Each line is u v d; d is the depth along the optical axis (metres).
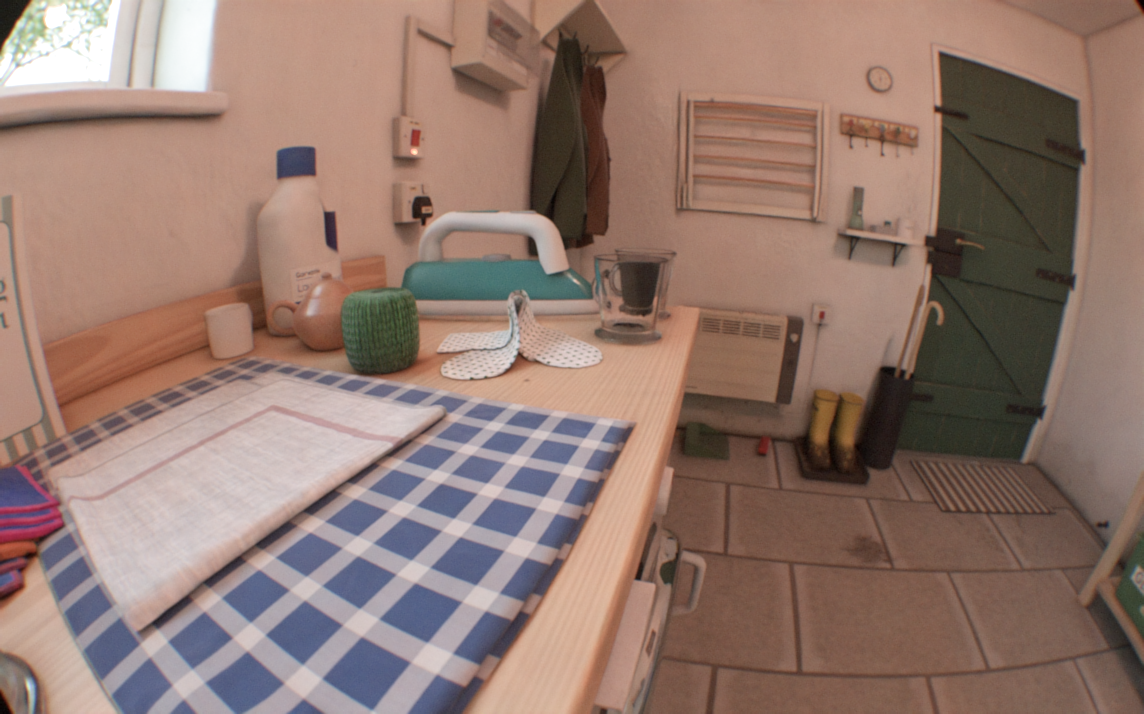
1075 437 1.416
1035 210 1.410
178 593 0.127
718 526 1.563
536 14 1.263
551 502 0.224
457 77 0.981
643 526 0.226
